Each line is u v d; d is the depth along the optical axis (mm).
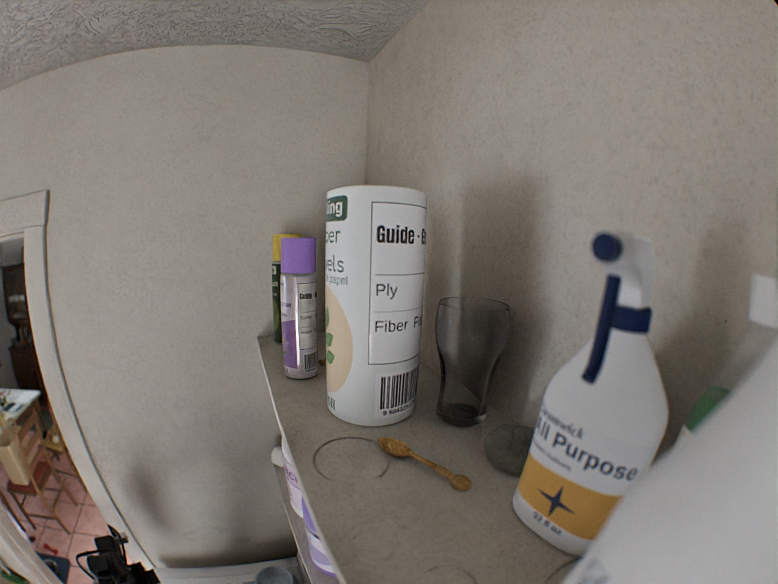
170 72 500
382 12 471
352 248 328
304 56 627
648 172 190
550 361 319
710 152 124
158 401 638
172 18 373
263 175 660
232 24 460
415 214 332
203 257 639
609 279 131
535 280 336
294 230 717
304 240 450
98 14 244
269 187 672
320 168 712
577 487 156
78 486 1508
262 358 571
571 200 278
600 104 217
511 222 362
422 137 521
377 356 345
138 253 569
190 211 606
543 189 310
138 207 550
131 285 573
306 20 491
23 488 826
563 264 298
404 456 299
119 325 572
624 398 138
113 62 417
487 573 155
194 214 612
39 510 1012
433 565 169
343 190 323
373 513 225
